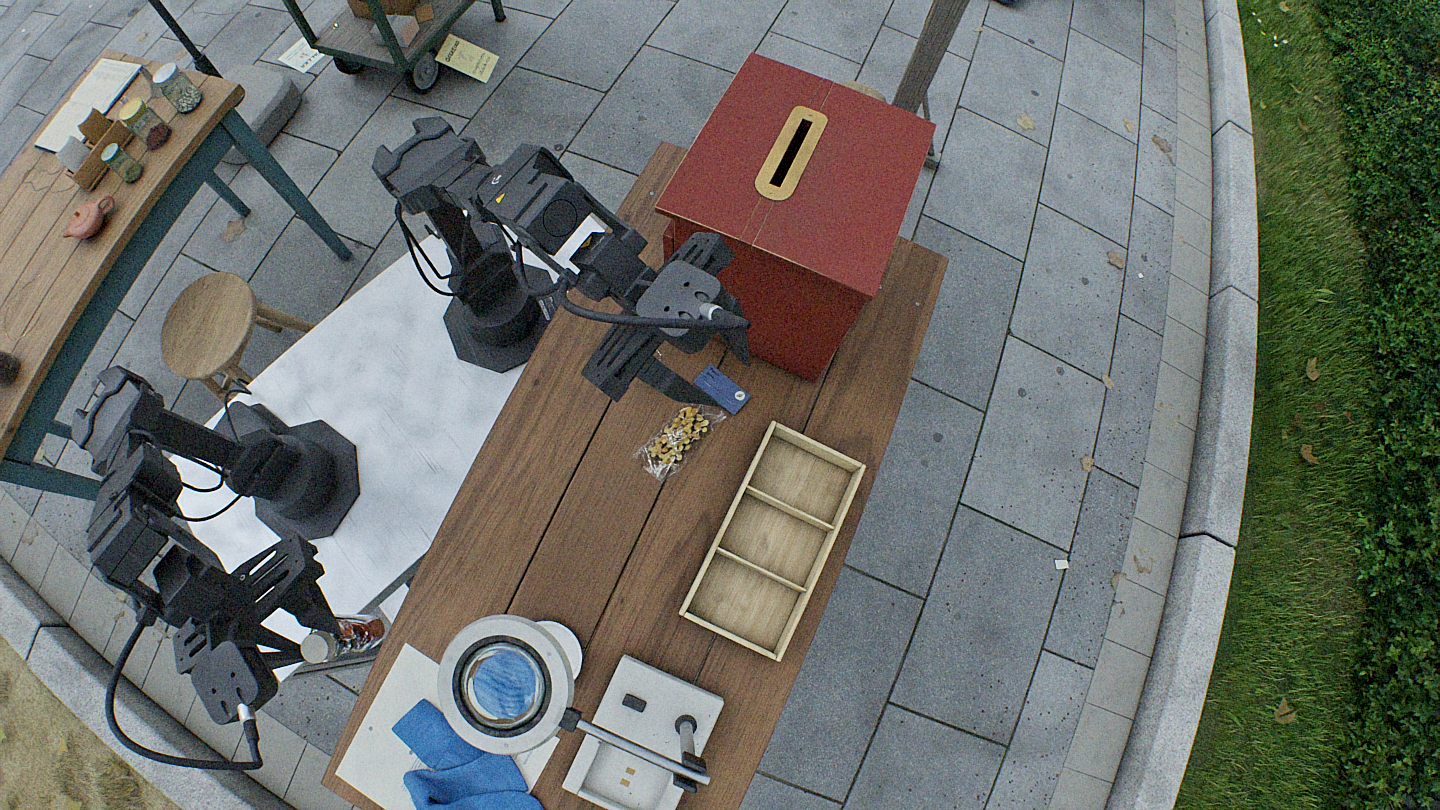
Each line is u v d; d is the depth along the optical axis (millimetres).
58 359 982
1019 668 1570
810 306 733
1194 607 1510
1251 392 1714
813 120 707
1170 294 1935
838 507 879
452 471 951
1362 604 1508
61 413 1626
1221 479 1623
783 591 844
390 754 758
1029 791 1474
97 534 317
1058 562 1654
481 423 975
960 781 1481
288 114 1953
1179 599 1572
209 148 1155
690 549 860
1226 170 2029
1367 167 1898
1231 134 2061
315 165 1920
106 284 1039
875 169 693
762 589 844
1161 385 1830
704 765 541
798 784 1470
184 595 344
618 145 1973
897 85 2119
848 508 840
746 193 673
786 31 2171
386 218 1865
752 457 899
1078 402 1798
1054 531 1681
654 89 2051
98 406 502
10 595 1342
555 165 448
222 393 1483
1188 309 1923
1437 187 1514
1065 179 2046
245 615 390
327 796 1386
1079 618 1612
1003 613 1611
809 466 894
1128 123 2163
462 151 564
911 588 1622
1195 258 1991
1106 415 1790
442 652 803
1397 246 1693
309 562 424
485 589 830
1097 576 1648
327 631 478
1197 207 2065
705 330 379
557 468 882
